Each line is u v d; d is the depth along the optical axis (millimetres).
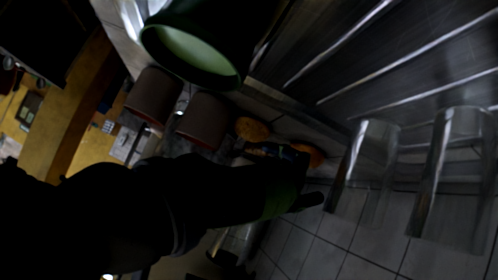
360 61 177
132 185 105
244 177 168
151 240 102
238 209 161
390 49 149
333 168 541
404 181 406
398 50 145
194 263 937
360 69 186
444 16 101
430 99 173
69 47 1416
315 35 172
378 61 166
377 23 134
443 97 162
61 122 1821
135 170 138
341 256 472
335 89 233
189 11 156
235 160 786
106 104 3470
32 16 1226
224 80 235
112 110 4523
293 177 193
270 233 879
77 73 1914
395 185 426
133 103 344
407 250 326
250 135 414
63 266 67
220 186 155
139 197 103
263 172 177
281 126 406
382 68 171
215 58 210
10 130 3854
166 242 119
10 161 366
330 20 151
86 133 4325
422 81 160
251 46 192
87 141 4309
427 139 236
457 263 231
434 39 119
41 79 1250
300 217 732
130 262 109
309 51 194
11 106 3919
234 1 171
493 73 108
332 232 547
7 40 762
